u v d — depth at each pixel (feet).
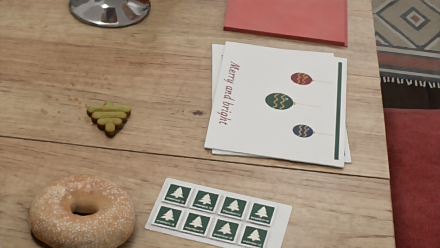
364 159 3.120
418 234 3.726
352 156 3.126
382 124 3.267
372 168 3.089
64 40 3.485
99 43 3.488
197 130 3.161
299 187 2.992
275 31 3.611
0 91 3.230
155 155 3.050
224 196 2.926
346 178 3.042
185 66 3.423
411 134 4.164
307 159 3.080
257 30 3.606
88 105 3.212
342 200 2.963
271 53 3.510
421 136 4.160
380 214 2.929
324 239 2.829
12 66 3.342
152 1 3.731
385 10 8.652
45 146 3.038
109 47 3.476
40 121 3.128
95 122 3.135
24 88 3.253
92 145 3.061
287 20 3.676
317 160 3.080
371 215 2.922
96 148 3.051
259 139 3.135
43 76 3.312
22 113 3.152
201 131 3.158
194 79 3.369
